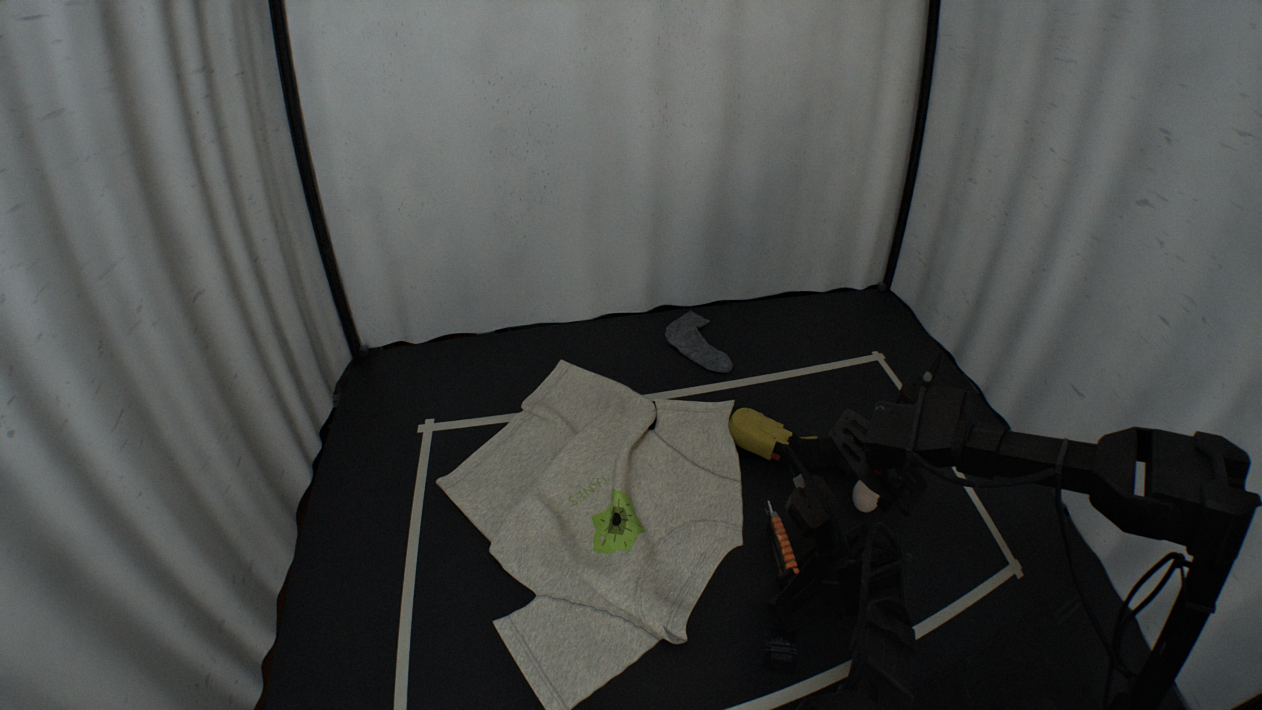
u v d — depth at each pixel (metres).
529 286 0.990
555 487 0.701
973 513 0.588
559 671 0.501
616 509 0.649
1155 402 0.356
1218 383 0.245
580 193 0.886
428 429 0.814
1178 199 0.287
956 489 0.631
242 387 0.557
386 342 1.006
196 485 0.417
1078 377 0.518
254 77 0.566
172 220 0.403
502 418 0.831
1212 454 0.124
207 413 0.450
